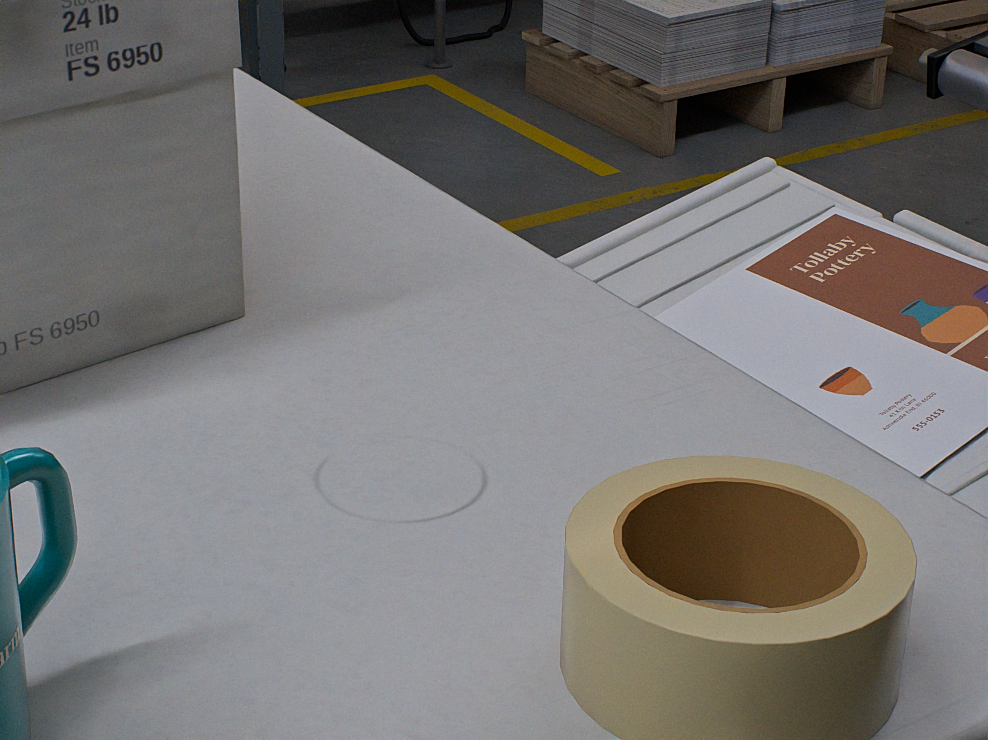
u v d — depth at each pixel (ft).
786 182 3.976
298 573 2.181
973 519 2.322
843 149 12.951
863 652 1.855
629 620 1.853
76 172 2.506
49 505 1.918
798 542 2.082
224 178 2.672
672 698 1.858
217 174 2.661
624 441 2.478
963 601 2.160
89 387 2.581
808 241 3.764
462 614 2.115
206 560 2.202
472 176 12.345
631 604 1.861
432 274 2.942
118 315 2.636
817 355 3.429
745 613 1.851
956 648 2.077
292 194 3.227
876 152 12.916
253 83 3.748
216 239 2.702
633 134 12.912
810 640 1.814
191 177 2.633
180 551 2.218
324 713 1.949
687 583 2.136
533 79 13.782
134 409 2.527
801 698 1.845
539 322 2.796
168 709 1.949
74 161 2.497
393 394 2.582
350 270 2.949
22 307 2.526
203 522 2.276
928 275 3.593
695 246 3.835
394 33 15.122
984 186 12.387
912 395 3.284
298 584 2.161
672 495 2.069
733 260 3.768
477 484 2.371
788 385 3.366
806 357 3.429
